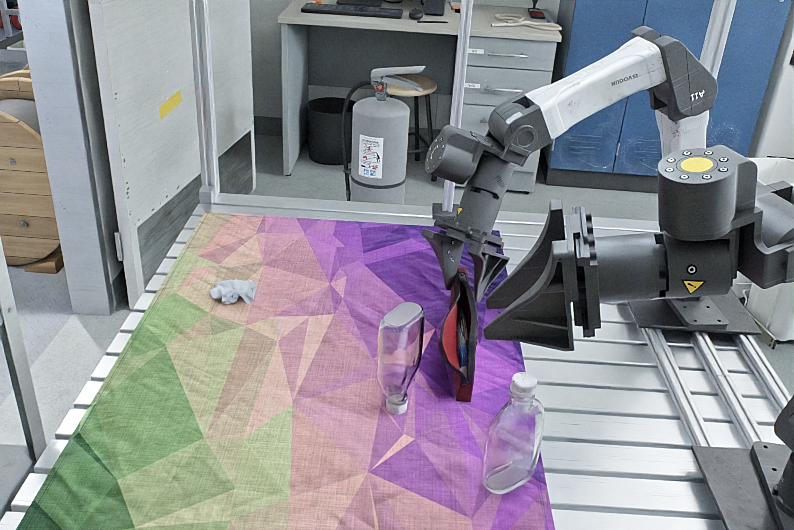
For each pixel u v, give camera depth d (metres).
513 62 3.255
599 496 0.914
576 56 3.347
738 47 3.281
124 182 2.312
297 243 1.436
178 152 2.640
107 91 2.176
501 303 0.714
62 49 2.088
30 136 2.503
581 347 1.186
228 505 0.870
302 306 1.245
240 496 0.883
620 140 3.517
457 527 0.859
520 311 0.657
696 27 3.253
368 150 2.677
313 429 0.989
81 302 2.493
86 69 2.202
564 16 3.494
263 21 3.809
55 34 2.069
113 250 2.503
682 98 1.049
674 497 0.918
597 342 1.212
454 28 3.185
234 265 1.351
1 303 1.109
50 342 2.370
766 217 0.624
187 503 0.869
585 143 3.532
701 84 1.045
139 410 1.003
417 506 0.884
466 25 1.389
